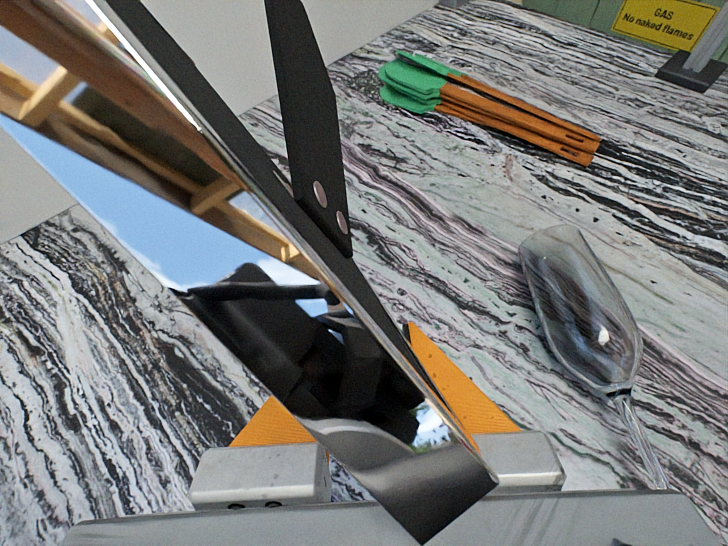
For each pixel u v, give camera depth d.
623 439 0.267
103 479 0.270
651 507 0.065
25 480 0.273
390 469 0.053
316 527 0.065
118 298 0.352
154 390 0.303
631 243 0.356
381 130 0.466
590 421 0.274
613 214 0.376
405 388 0.051
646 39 0.731
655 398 0.281
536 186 0.402
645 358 0.297
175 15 0.383
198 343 0.323
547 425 0.274
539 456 0.081
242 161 0.063
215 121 0.072
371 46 0.575
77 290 0.359
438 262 0.356
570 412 0.278
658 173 0.403
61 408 0.299
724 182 0.391
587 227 0.369
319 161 0.147
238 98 0.482
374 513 0.066
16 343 0.332
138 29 0.067
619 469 0.257
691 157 0.413
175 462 0.274
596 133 0.442
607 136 0.438
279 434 0.091
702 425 0.270
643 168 0.408
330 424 0.050
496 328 0.317
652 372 0.291
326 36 0.521
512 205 0.389
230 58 0.446
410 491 0.054
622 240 0.359
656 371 0.291
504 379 0.293
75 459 0.278
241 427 0.284
